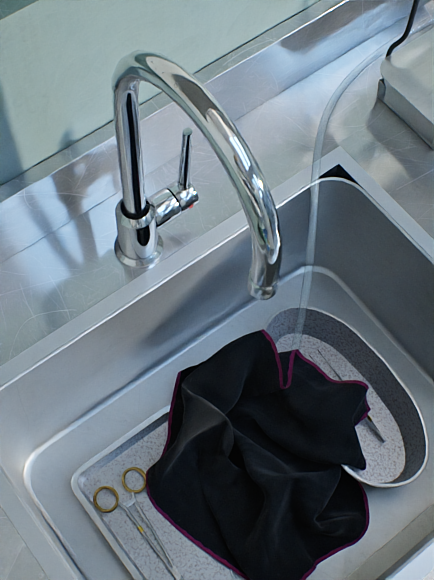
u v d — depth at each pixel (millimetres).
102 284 968
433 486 1068
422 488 1067
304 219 1094
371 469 1073
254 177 638
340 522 1019
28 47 784
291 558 1003
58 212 973
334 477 1025
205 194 1024
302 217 1086
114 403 1103
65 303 956
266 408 1091
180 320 1074
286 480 995
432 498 1062
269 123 1073
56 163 917
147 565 1015
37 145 896
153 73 659
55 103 865
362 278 1141
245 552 994
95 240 992
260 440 1085
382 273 1094
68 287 965
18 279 967
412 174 1046
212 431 1054
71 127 910
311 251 1169
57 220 984
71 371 985
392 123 1078
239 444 1046
